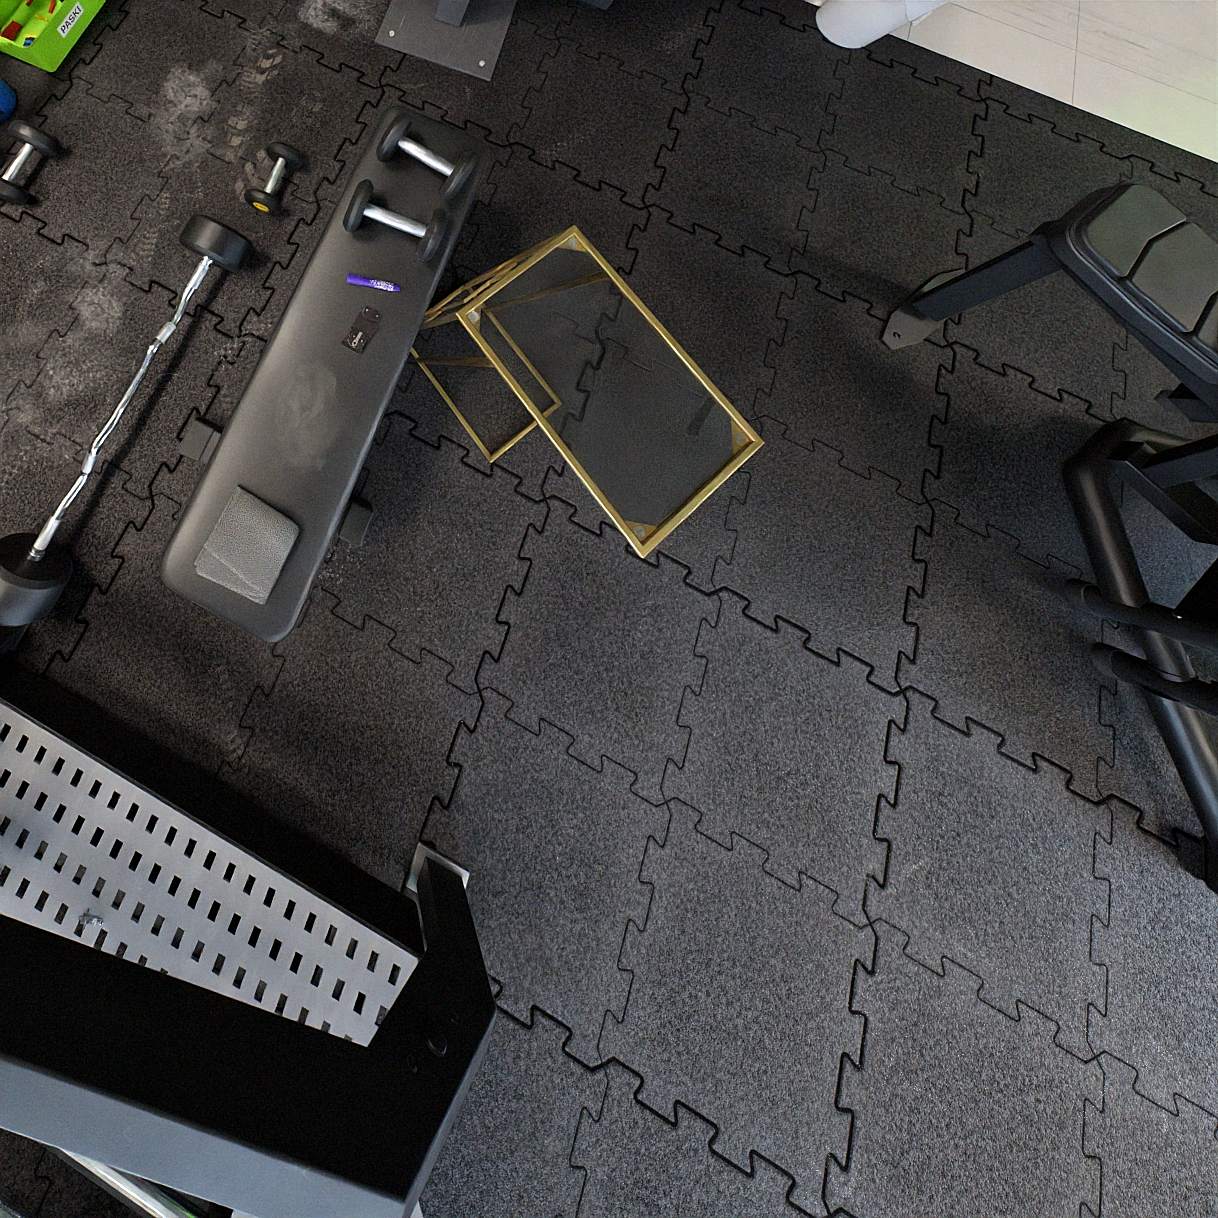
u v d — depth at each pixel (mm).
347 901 967
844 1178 962
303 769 1124
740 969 1045
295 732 1144
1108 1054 1021
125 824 976
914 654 1216
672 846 1100
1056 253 1073
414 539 1263
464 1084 747
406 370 1384
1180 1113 998
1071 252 1052
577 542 1270
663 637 1214
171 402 1345
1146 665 1153
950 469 1341
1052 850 1113
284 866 975
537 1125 973
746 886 1084
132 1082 591
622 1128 975
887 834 1115
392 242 1029
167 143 1568
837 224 1541
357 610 1216
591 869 1086
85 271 1444
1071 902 1088
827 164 1601
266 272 1455
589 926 1059
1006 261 1227
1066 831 1124
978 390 1404
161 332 1283
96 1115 569
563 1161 960
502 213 1526
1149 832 1127
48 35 1538
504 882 1076
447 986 850
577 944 1050
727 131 1627
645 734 1157
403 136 1022
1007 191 1587
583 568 1253
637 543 688
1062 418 1387
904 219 1551
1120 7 1815
